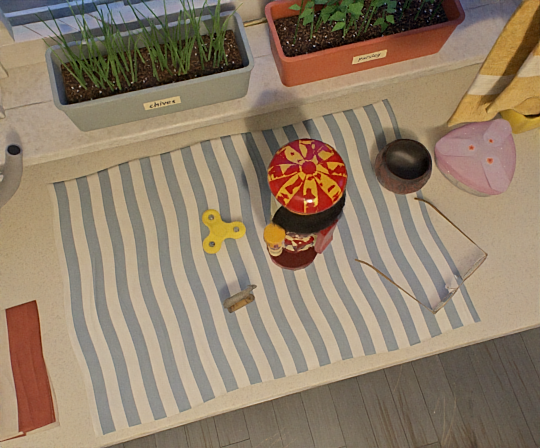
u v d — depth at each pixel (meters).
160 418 0.844
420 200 0.948
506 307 0.908
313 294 0.908
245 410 1.708
